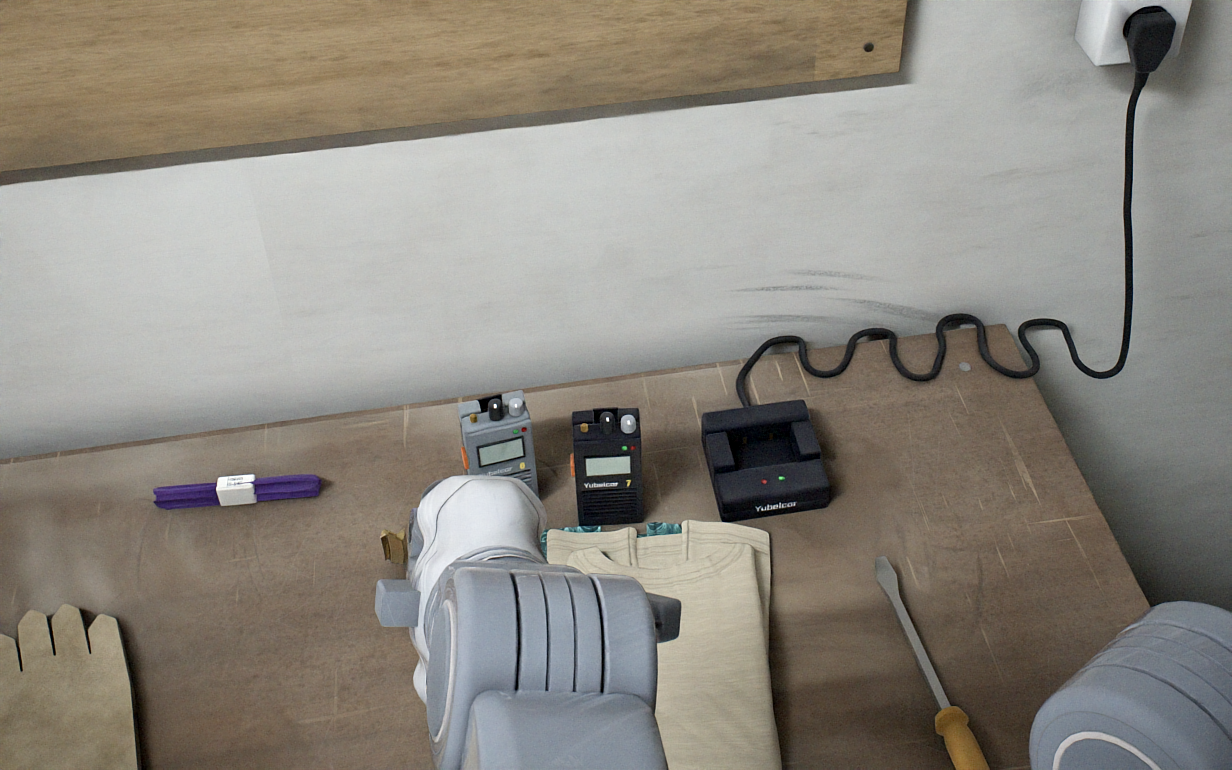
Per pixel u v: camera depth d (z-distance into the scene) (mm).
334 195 1183
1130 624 633
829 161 1253
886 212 1303
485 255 1251
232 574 1170
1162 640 598
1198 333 1484
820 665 1097
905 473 1244
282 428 1295
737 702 1047
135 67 1056
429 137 1164
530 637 468
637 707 453
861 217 1301
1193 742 548
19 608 1147
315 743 1052
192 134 1100
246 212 1178
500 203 1219
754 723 1032
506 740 426
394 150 1166
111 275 1194
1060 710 585
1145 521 1677
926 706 1069
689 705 1048
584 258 1274
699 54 1136
